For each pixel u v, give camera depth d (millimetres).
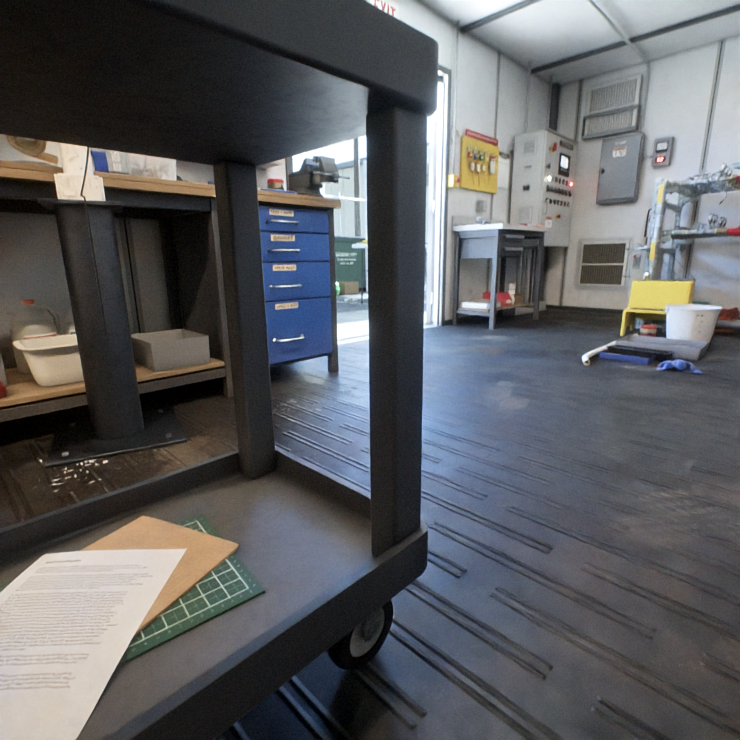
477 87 3924
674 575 867
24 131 572
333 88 439
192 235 2083
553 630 742
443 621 763
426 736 579
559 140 4403
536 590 831
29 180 1384
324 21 386
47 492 1205
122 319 1489
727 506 1103
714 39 3882
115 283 1453
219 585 595
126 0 288
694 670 668
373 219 533
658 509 1093
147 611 544
